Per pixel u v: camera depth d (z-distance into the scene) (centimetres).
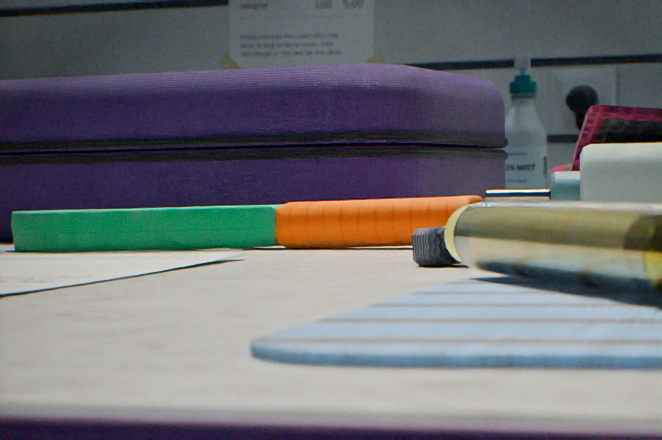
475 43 232.4
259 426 13.5
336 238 50.7
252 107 59.3
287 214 51.2
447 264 38.2
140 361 17.7
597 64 229.0
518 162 210.1
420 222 49.5
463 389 14.8
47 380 16.0
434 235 37.9
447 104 61.2
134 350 19.0
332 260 42.9
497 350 16.8
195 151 60.4
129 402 14.2
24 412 14.3
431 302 24.1
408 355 16.6
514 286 27.7
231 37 242.3
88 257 44.0
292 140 58.8
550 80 230.2
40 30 250.7
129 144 61.2
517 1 230.0
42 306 26.8
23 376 16.4
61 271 38.0
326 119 58.4
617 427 12.8
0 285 32.5
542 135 210.6
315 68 58.9
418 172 59.4
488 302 23.9
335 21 237.5
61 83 62.5
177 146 60.6
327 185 58.7
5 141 63.2
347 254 46.8
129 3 247.1
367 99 58.2
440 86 60.8
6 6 251.8
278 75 59.2
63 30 249.7
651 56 226.8
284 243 51.5
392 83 58.5
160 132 60.8
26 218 52.6
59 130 62.3
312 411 13.6
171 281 33.8
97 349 19.1
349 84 58.2
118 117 61.3
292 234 51.2
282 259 44.1
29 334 21.4
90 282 33.4
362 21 236.4
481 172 64.9
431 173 60.1
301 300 27.2
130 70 247.5
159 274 36.9
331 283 32.1
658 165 47.9
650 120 49.7
